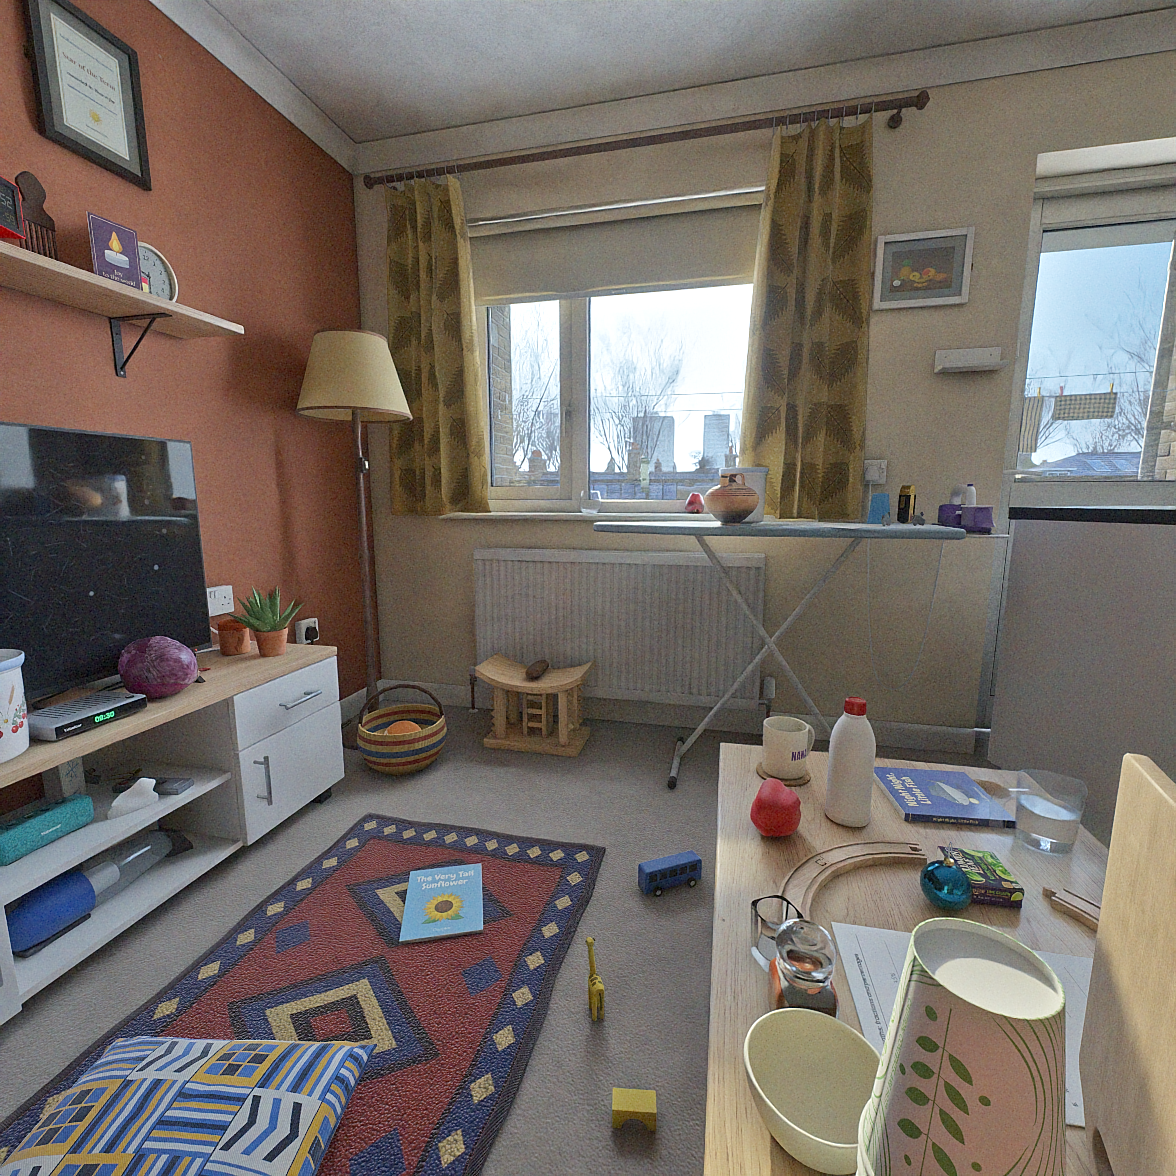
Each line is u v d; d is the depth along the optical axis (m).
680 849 1.603
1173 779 1.444
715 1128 0.487
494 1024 1.061
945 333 2.026
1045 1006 0.227
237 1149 0.755
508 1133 0.887
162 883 1.344
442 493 2.422
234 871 1.509
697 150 2.126
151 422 1.645
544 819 1.753
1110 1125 0.427
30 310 1.353
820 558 2.238
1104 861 0.845
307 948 1.244
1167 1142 0.351
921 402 2.076
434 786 1.953
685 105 2.089
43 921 1.134
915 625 2.193
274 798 1.596
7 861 1.096
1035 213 2.103
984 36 1.812
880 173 2.001
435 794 1.901
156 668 1.303
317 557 2.332
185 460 1.502
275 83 1.987
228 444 1.899
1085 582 1.613
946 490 2.099
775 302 2.103
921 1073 0.237
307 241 2.213
